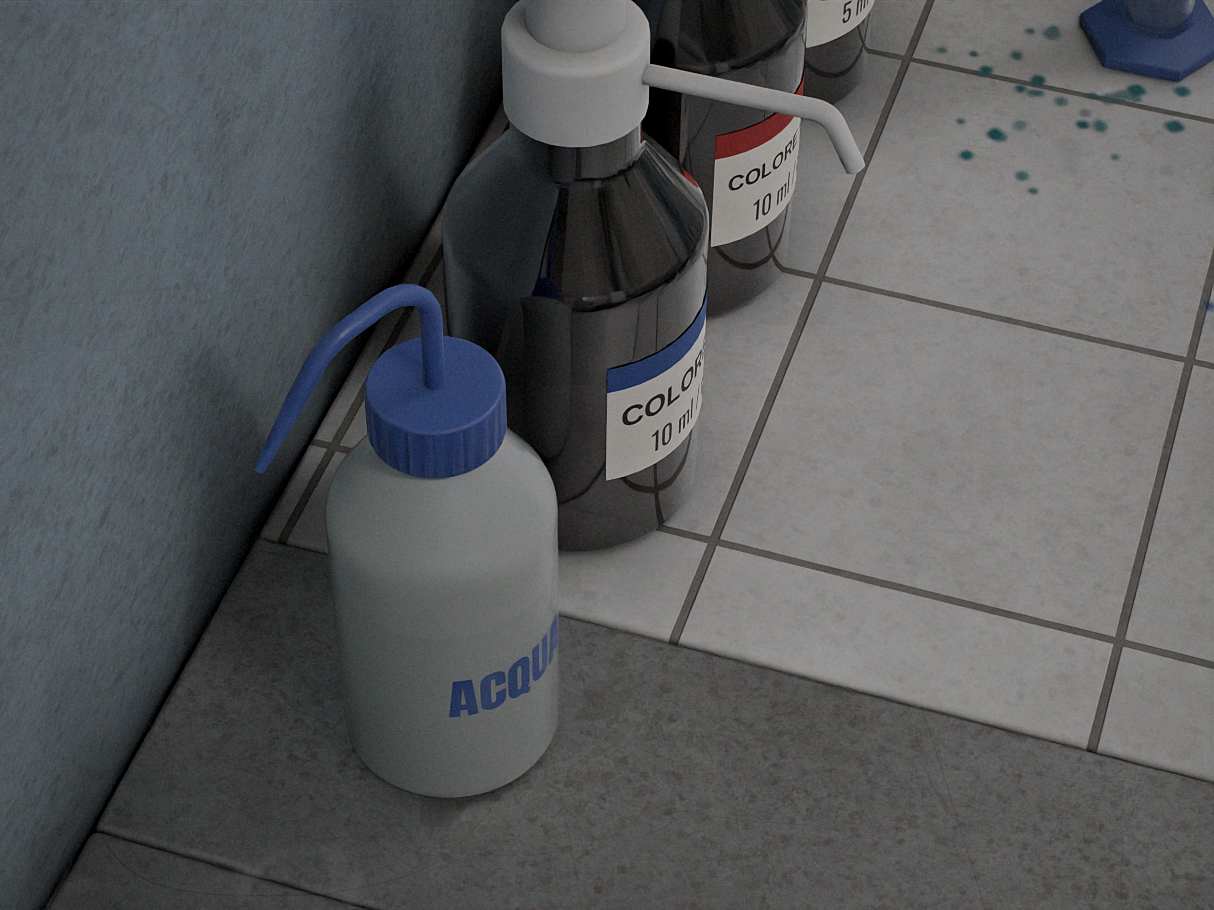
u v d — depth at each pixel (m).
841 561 0.971
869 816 0.893
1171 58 1.163
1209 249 1.089
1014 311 1.063
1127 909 0.868
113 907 0.866
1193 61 1.164
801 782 0.902
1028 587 0.963
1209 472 1.003
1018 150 1.132
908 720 0.921
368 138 1.011
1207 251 1.089
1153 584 0.965
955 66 1.171
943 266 1.081
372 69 0.997
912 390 1.032
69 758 0.868
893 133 1.139
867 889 0.873
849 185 1.115
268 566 0.967
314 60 0.935
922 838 0.887
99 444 0.831
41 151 0.743
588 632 0.947
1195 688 0.932
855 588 0.962
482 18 1.117
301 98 0.932
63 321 0.784
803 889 0.872
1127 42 1.169
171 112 0.825
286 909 0.866
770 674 0.934
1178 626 0.951
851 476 1.000
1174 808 0.896
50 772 0.855
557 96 0.846
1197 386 1.035
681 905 0.868
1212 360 1.045
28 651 0.816
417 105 1.059
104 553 0.856
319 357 0.754
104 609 0.867
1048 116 1.148
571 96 0.845
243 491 0.969
